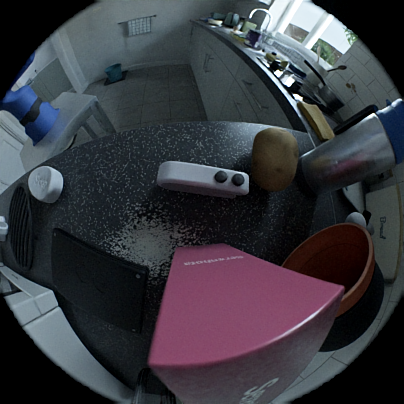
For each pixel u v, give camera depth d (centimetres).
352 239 8.1
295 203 17.1
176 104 126.0
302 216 16.9
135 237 12.9
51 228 10.5
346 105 30.0
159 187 14.5
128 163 14.4
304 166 16.0
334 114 32.0
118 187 13.7
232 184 11.7
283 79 26.8
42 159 19.6
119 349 8.0
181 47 116.6
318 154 13.3
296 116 23.7
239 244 14.6
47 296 5.3
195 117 125.3
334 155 10.5
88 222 12.1
